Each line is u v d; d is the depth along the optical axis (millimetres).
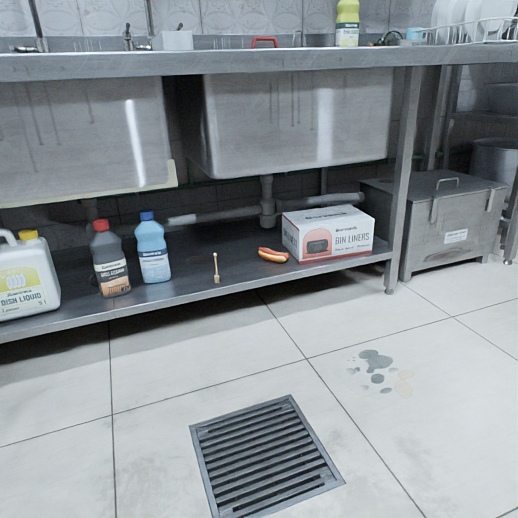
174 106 1664
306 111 1226
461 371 1198
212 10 1578
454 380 1165
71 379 1234
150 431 1039
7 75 883
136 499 872
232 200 1918
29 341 1426
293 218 1504
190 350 1342
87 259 1576
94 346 1383
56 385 1212
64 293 1327
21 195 1037
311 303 1586
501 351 1275
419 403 1090
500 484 871
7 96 946
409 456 942
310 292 1666
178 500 866
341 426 1030
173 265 1493
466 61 1291
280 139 1230
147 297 1280
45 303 1195
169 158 1140
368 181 1841
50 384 1217
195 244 1674
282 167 1271
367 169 2124
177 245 1671
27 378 1246
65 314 1205
